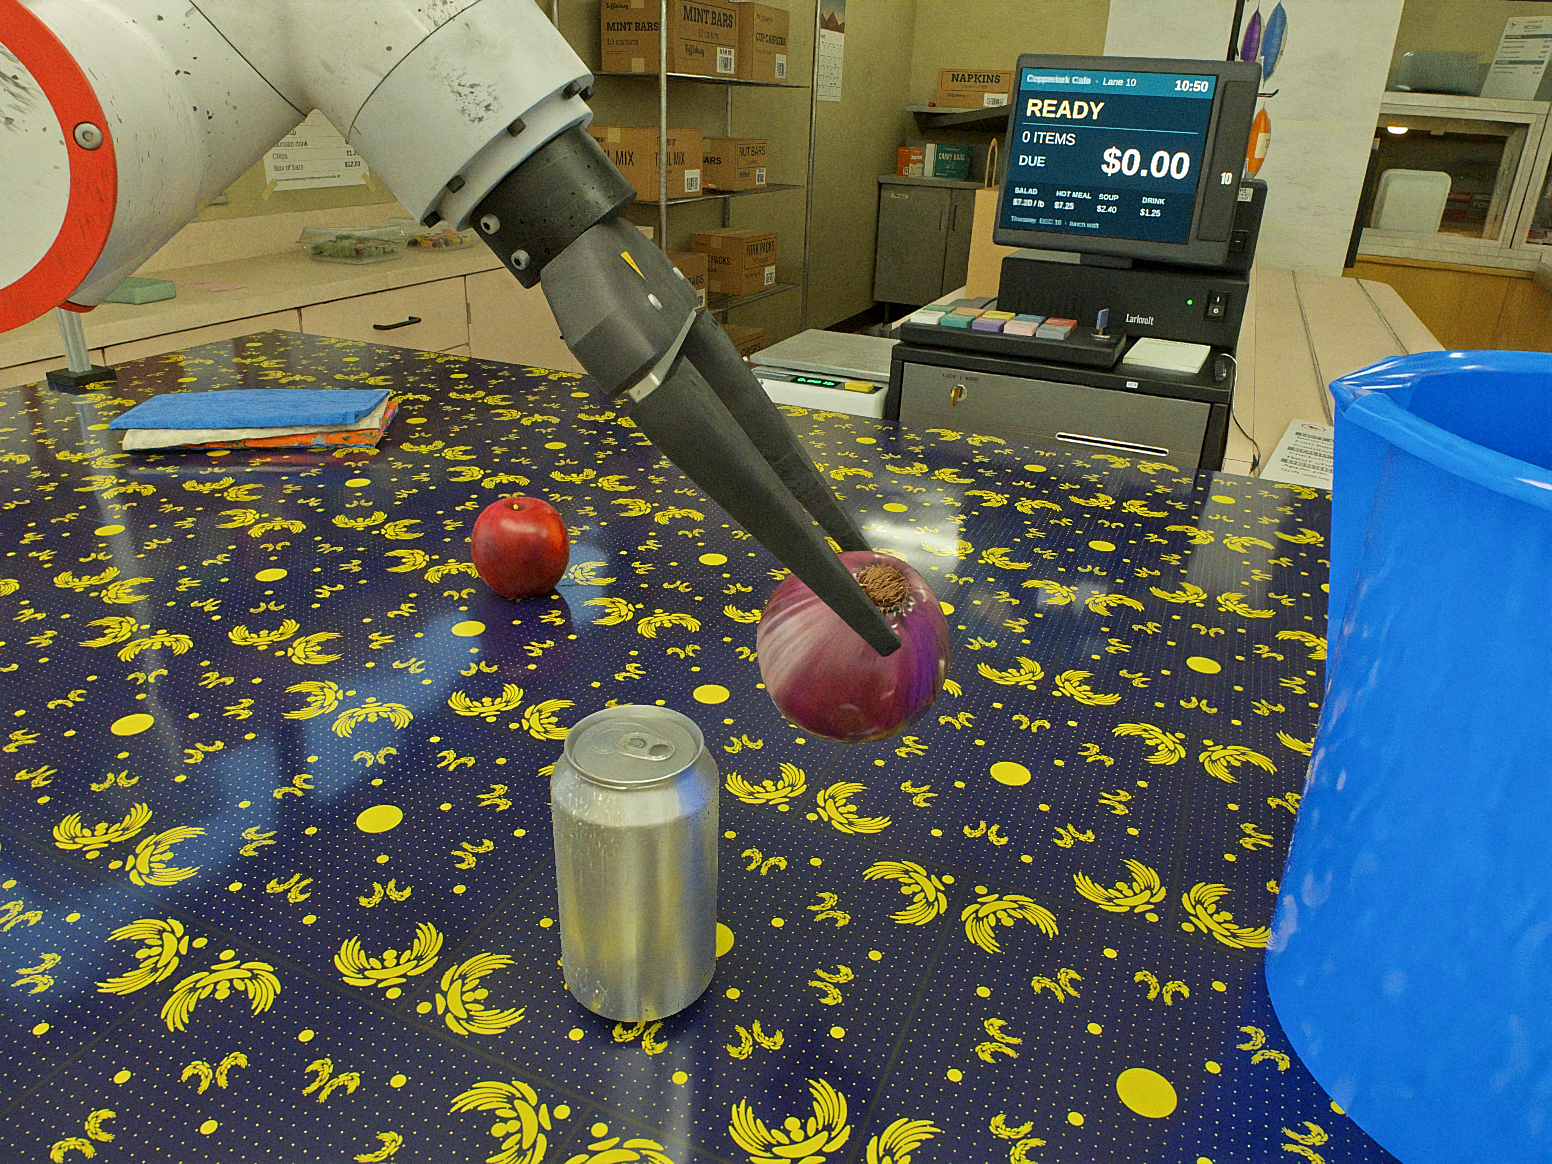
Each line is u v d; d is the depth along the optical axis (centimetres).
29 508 91.6
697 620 76.5
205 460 105.1
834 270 588.0
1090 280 141.2
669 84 387.8
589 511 95.8
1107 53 314.6
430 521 92.1
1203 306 136.6
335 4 30.4
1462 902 33.3
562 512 95.3
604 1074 40.4
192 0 29.6
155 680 65.7
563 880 40.5
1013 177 137.1
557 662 70.0
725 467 32.8
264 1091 38.8
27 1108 37.4
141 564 81.7
